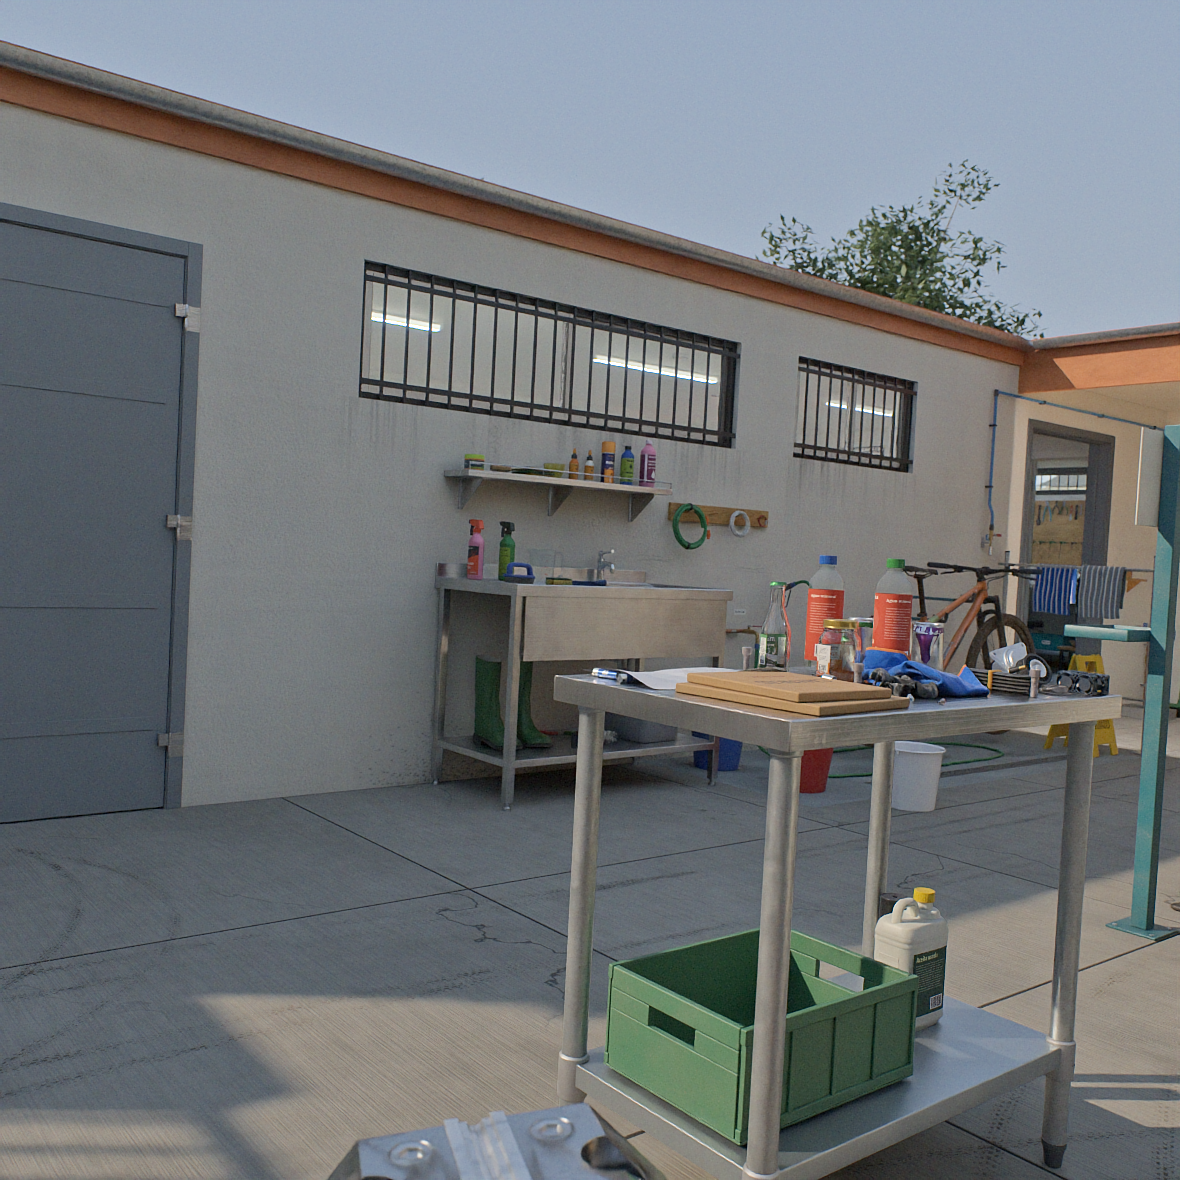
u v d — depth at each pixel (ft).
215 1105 6.807
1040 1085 7.645
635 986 5.772
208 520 14.095
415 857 12.393
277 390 14.547
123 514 13.461
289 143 14.106
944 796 17.229
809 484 21.004
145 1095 6.884
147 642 13.724
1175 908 11.848
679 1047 5.513
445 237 15.934
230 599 14.329
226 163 13.968
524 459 16.997
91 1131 6.443
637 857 12.863
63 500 13.041
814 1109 5.513
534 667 17.344
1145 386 25.873
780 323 20.263
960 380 23.749
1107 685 6.474
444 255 15.941
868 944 7.589
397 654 15.858
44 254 12.762
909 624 6.616
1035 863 13.514
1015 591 25.536
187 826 13.195
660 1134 5.477
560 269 17.198
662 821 14.665
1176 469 10.911
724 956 6.430
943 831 14.920
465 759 16.665
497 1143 3.117
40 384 12.808
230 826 13.295
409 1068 7.416
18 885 10.735
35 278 12.711
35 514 12.866
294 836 12.999
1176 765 21.272
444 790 15.837
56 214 12.778
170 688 13.920
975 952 10.246
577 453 17.609
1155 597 11.044
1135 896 11.142
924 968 6.623
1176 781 19.565
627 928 10.409
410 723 16.054
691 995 6.285
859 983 7.364
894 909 6.663
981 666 24.872
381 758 15.800
